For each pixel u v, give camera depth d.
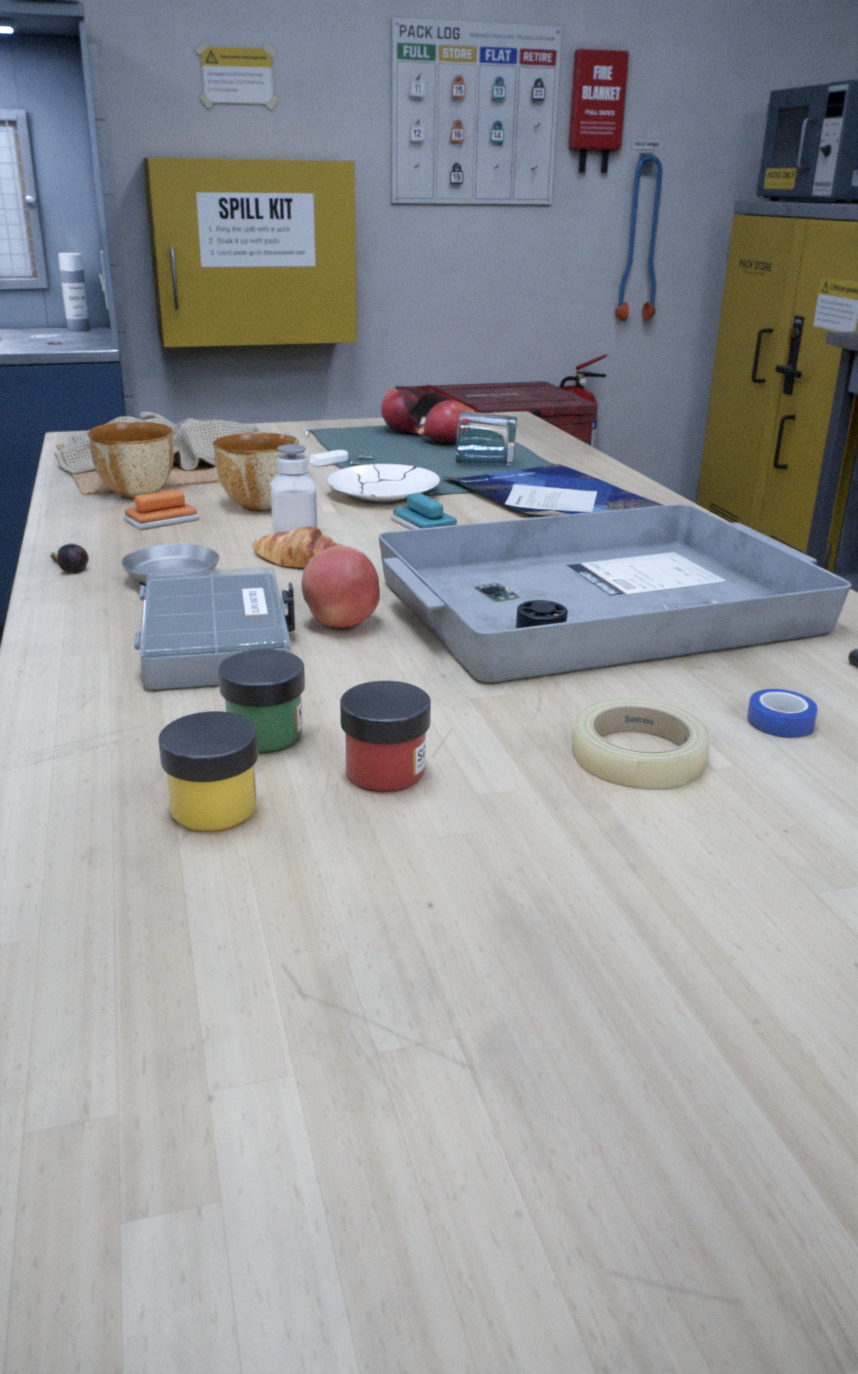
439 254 3.535
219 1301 0.418
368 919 0.635
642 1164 0.479
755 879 0.676
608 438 3.982
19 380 2.741
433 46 3.258
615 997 0.577
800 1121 0.502
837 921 0.639
